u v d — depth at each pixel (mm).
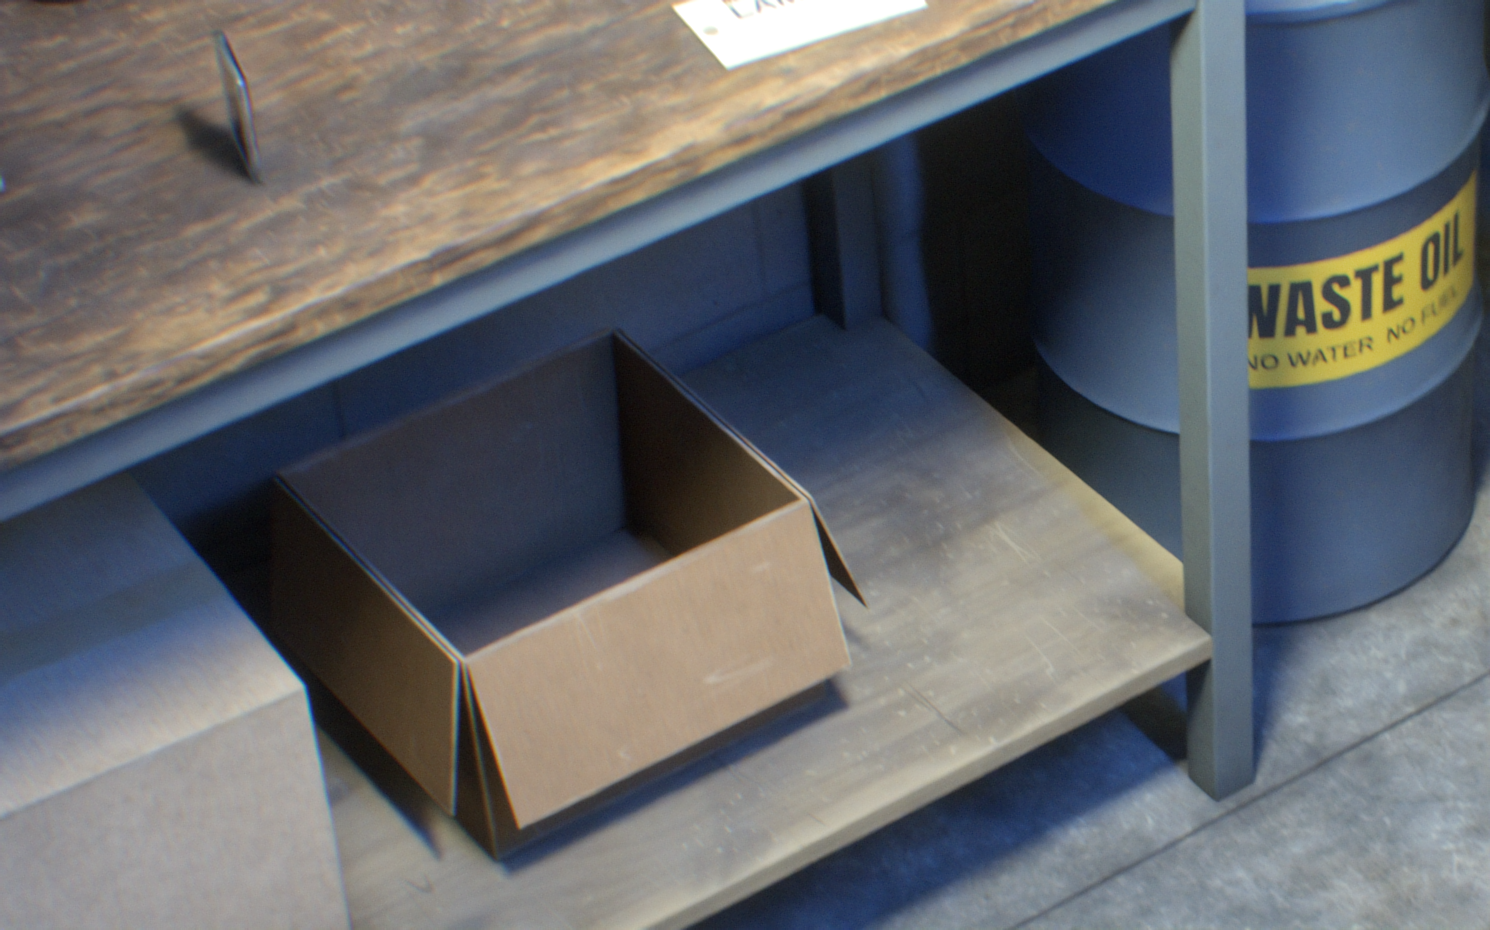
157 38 2965
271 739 3077
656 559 3572
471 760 3255
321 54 2948
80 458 2707
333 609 3321
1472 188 3644
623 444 3553
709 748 3391
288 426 3546
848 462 3672
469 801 3299
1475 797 3617
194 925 3130
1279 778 3637
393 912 3270
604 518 3583
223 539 3565
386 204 2815
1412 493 3757
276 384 2773
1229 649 3518
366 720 3329
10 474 2680
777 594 3317
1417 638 3770
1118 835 3587
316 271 2760
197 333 2712
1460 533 3860
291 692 3065
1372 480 3712
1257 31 3384
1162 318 3586
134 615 3128
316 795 3130
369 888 3289
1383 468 3712
